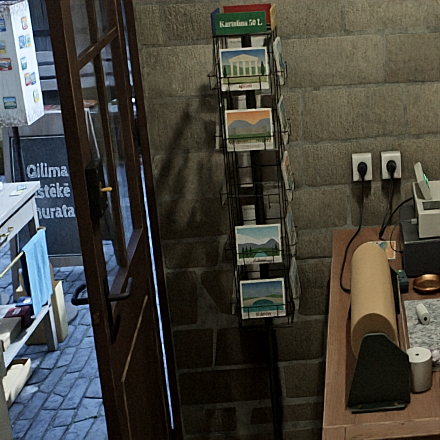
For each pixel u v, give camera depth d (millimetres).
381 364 1959
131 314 2654
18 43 4496
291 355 3277
